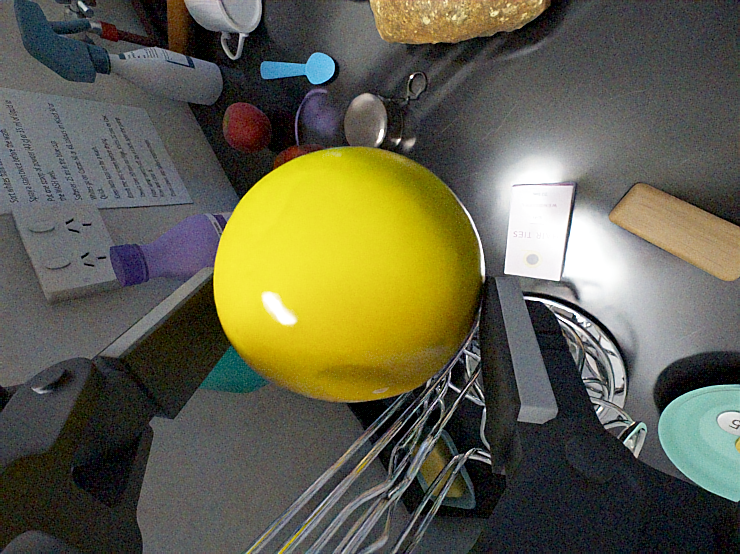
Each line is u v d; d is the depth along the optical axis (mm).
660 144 229
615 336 276
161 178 517
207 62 518
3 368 315
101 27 534
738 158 208
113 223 442
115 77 555
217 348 88
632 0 220
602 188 256
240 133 447
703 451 247
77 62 407
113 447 63
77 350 356
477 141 307
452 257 62
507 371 51
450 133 321
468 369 348
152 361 68
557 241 269
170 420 379
